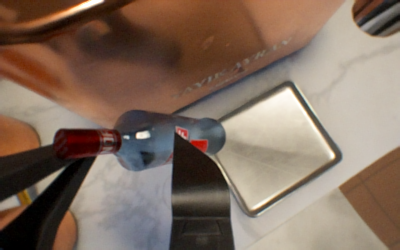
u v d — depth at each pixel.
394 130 0.313
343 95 0.321
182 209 0.071
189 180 0.076
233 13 0.146
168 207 0.280
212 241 0.065
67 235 0.244
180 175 0.080
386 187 1.217
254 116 0.304
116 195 0.280
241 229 0.278
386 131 0.312
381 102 0.321
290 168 0.292
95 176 0.284
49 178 0.280
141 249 0.269
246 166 0.290
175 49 0.151
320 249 0.324
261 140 0.298
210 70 0.216
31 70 0.108
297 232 0.328
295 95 0.312
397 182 1.225
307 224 0.331
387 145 0.308
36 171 0.091
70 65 0.115
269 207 0.270
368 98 0.321
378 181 1.221
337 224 0.332
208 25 0.145
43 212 0.103
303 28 0.238
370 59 0.335
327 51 0.334
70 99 0.152
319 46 0.335
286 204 0.287
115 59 0.129
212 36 0.160
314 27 0.252
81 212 0.274
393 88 0.326
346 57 0.333
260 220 0.281
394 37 0.343
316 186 0.293
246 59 0.237
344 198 0.341
